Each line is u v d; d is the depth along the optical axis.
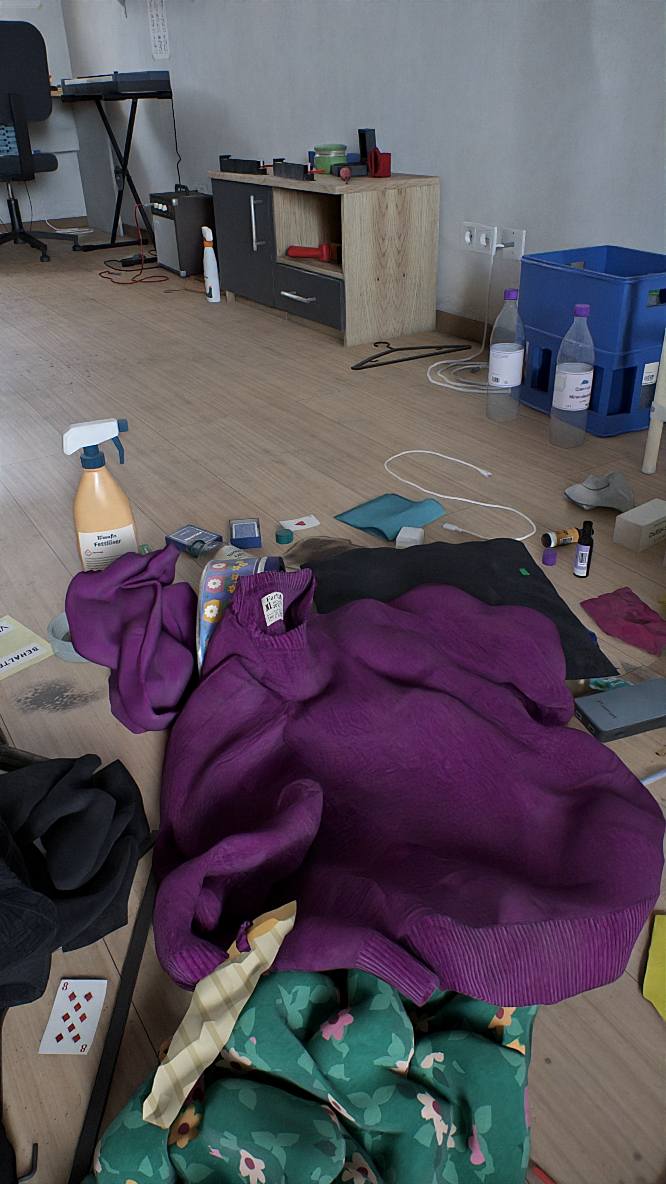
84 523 1.274
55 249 4.582
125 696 1.023
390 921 0.682
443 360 2.489
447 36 2.415
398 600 1.159
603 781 0.924
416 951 0.657
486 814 0.916
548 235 2.313
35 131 4.928
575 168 2.175
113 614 1.095
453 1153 0.620
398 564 1.272
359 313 2.626
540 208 2.310
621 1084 0.675
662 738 1.030
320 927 0.675
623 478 1.548
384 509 1.599
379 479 1.741
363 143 2.702
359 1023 0.632
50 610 1.331
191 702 0.994
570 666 1.090
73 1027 0.730
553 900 0.752
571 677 1.092
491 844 0.880
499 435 1.940
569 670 1.090
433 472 1.764
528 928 0.709
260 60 3.265
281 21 3.075
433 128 2.571
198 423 2.073
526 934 0.703
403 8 2.531
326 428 2.015
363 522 1.549
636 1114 0.656
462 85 2.421
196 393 2.283
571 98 2.124
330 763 0.987
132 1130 0.595
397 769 0.971
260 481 1.750
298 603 1.085
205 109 3.750
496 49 2.280
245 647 0.960
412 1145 0.598
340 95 2.908
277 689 1.007
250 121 3.457
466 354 2.538
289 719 0.995
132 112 3.803
